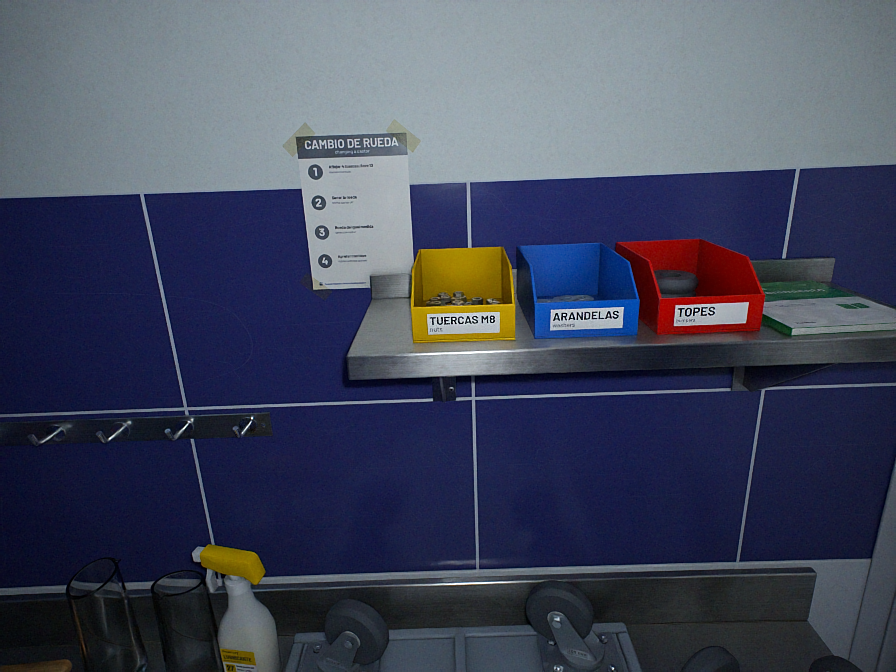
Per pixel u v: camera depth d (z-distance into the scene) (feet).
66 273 2.746
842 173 2.617
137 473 3.101
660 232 2.697
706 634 3.253
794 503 3.184
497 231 2.691
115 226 2.675
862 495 3.169
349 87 2.488
